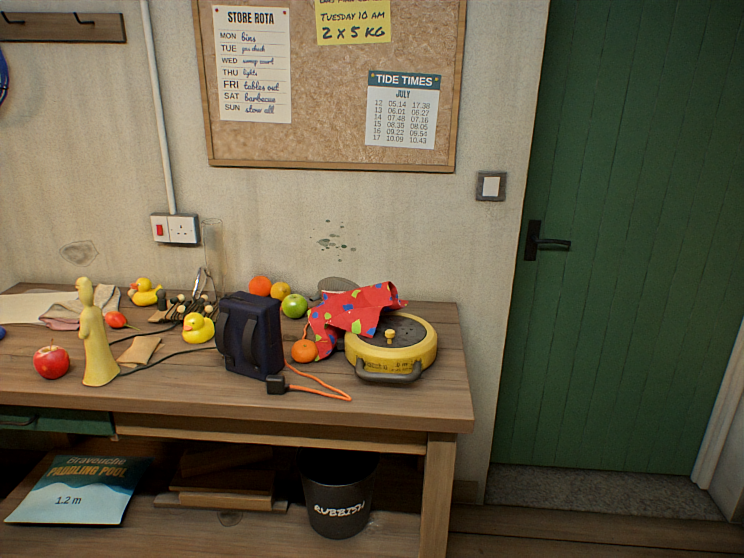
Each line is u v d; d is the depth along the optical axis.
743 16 1.554
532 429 2.196
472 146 1.544
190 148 1.615
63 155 1.657
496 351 1.807
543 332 2.015
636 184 1.769
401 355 1.299
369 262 1.715
